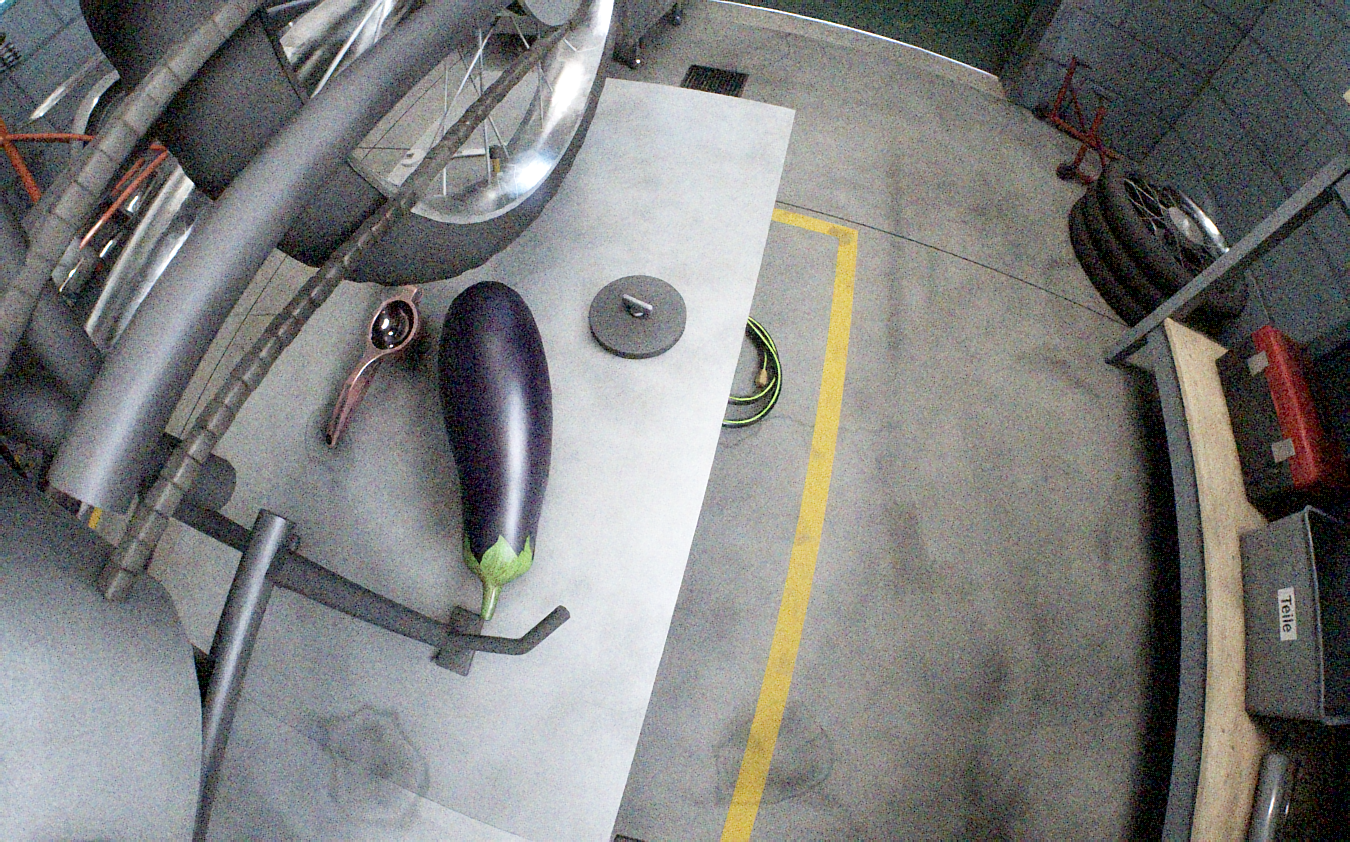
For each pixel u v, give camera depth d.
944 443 1.000
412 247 0.330
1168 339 0.879
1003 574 0.892
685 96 0.734
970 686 0.806
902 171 1.348
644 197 0.628
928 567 0.897
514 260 0.580
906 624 0.854
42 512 0.112
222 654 0.193
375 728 0.375
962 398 1.044
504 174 0.475
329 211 0.240
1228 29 0.923
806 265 1.167
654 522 0.465
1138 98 1.347
